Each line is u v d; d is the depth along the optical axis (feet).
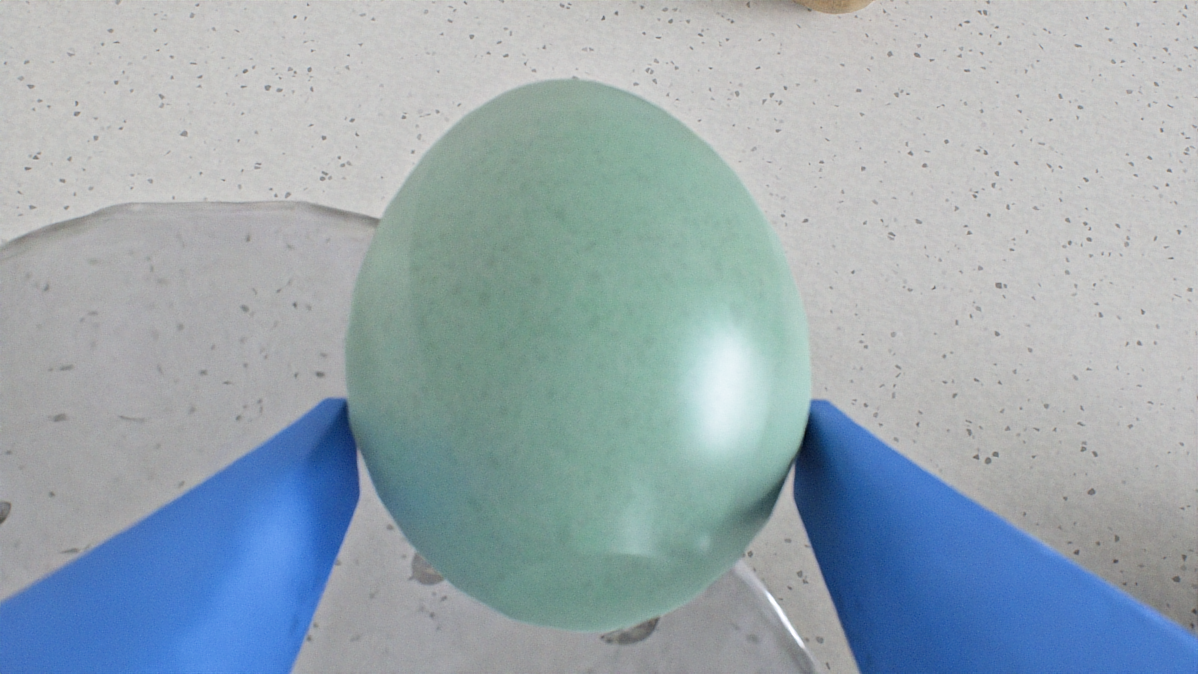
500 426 0.296
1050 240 0.824
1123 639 0.235
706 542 0.317
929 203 0.827
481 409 0.298
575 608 0.319
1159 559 0.729
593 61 0.852
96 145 0.780
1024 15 0.913
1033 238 0.824
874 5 0.902
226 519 0.289
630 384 0.295
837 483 0.340
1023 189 0.841
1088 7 0.924
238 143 0.792
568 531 0.299
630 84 0.846
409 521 0.331
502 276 0.304
